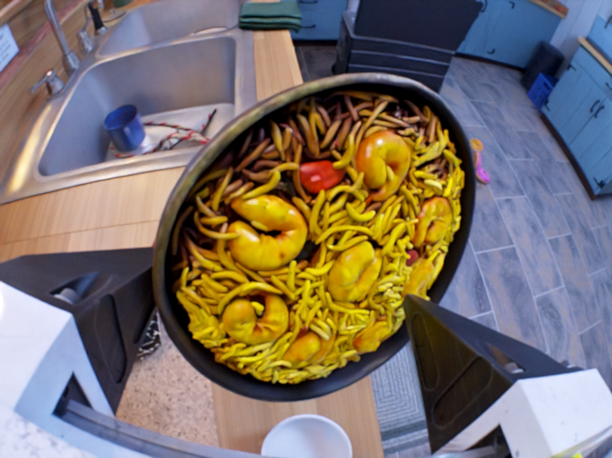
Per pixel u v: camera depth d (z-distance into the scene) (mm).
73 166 493
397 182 94
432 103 92
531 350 71
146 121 673
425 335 95
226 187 76
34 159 386
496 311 1240
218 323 94
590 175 1562
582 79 1401
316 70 2012
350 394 267
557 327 1195
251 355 105
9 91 375
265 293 93
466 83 2131
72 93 472
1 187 356
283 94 68
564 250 1421
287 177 85
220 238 77
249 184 77
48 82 434
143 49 543
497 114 1967
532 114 2060
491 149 1755
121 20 654
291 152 80
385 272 108
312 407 260
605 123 1310
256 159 79
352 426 252
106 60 530
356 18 1242
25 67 410
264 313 97
